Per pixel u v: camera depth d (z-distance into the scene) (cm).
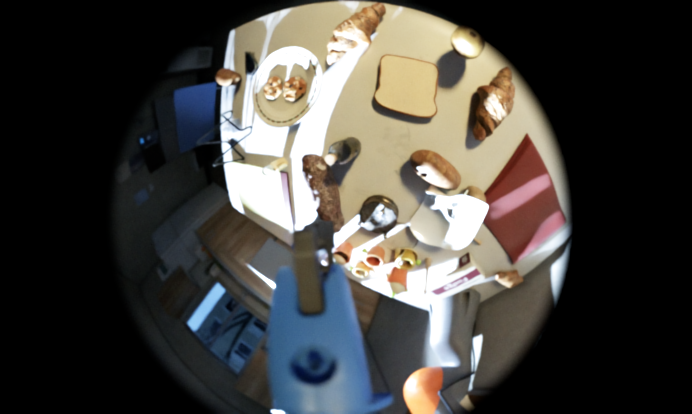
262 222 61.9
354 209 38.4
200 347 92.2
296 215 49.0
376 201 30.6
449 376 18.3
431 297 47.6
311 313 7.2
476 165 19.2
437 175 20.3
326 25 11.6
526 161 11.1
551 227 10.3
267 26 11.8
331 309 6.9
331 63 17.3
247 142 38.4
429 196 27.2
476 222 21.2
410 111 19.0
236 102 29.9
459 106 14.8
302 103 25.3
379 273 50.0
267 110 28.5
